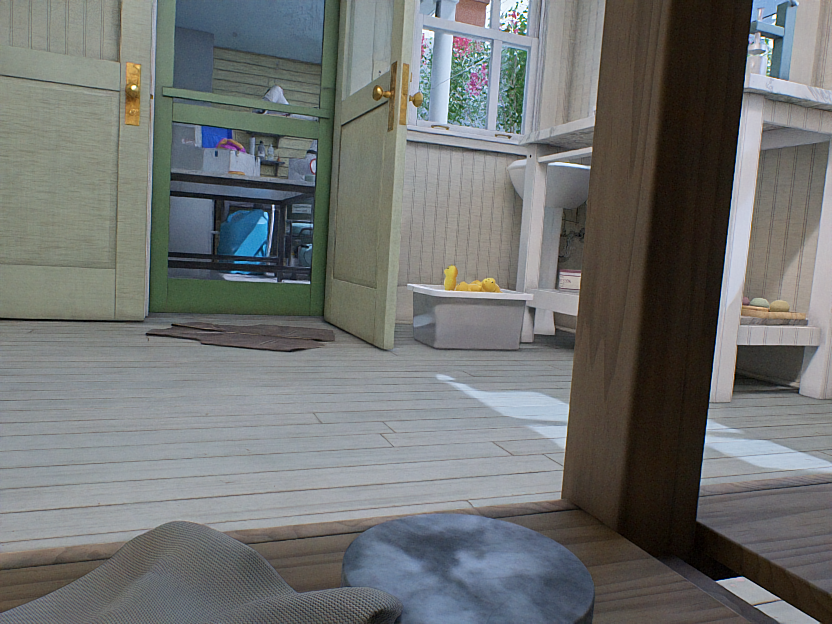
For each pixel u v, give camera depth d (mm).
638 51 421
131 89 2458
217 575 289
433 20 3142
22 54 2380
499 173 3330
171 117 2848
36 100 2413
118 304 2592
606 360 443
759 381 2213
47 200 2462
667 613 331
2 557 343
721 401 1810
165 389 1545
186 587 283
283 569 350
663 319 420
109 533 798
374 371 1937
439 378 1897
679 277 421
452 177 3237
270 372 1823
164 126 2842
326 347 2327
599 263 453
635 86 423
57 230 2485
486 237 3344
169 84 2831
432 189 3205
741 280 1787
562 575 266
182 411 1365
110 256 2565
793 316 1961
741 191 1751
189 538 315
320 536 393
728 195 429
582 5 3345
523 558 278
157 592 272
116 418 1283
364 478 1043
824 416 1729
